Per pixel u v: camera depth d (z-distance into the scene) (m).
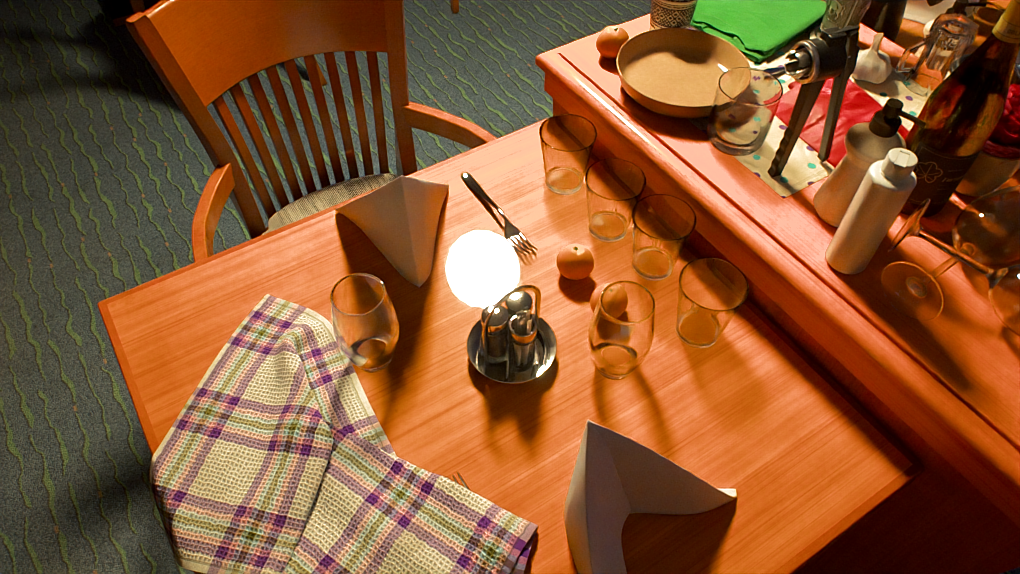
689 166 1.014
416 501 0.814
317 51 1.359
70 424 1.704
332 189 1.513
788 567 0.781
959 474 0.824
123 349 0.946
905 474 0.849
